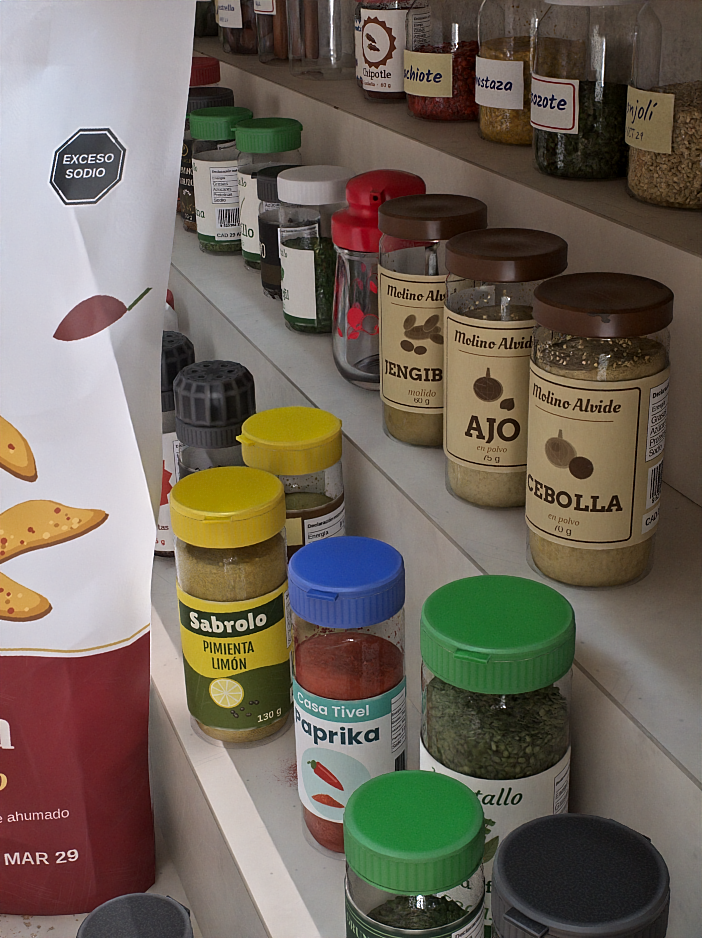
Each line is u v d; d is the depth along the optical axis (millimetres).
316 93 1004
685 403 597
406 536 631
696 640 500
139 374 588
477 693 484
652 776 449
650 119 628
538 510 533
